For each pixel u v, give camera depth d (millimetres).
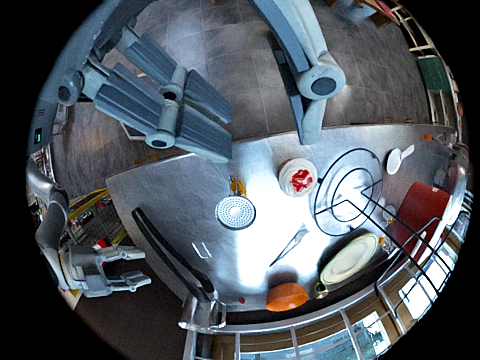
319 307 321
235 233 297
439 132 239
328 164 264
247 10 749
